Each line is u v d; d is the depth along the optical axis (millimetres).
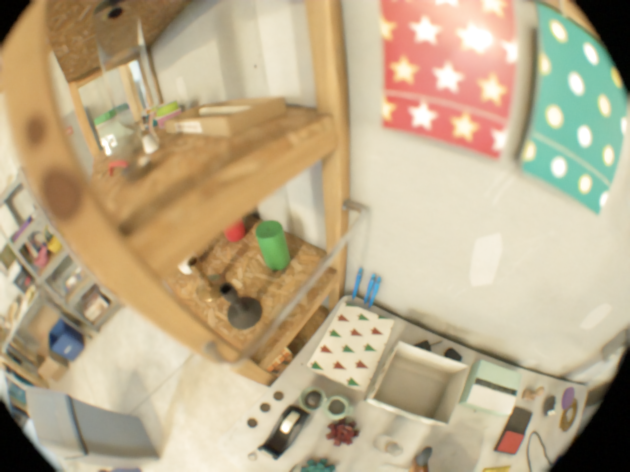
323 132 285
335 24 206
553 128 94
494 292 305
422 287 439
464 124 172
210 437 720
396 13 139
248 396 944
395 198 361
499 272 280
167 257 161
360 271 534
